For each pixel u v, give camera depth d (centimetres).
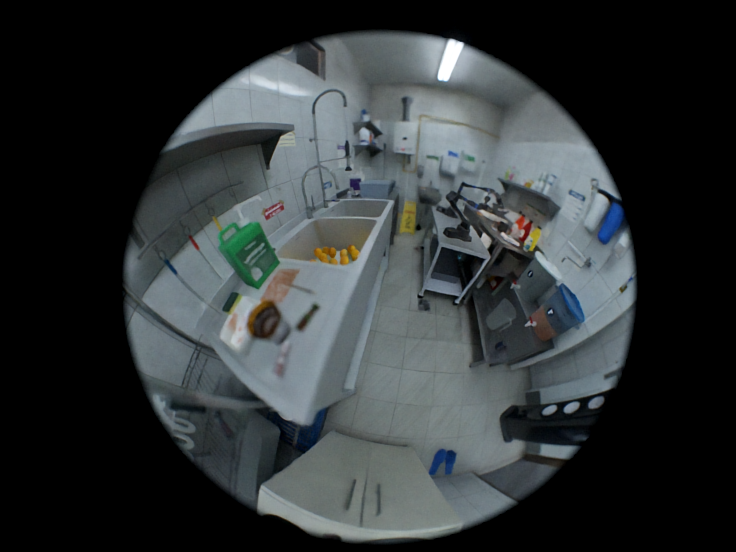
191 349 16.4
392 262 187.3
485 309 107.3
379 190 109.0
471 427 58.5
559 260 48.9
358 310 54.5
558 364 43.4
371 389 89.1
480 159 125.0
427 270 146.0
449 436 57.4
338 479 16.3
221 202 24.4
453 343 112.8
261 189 41.5
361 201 112.5
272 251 44.5
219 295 32.7
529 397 54.0
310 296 40.0
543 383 51.6
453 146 125.5
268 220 53.6
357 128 90.5
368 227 82.3
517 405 57.8
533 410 33.6
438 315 133.6
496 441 41.0
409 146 136.2
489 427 53.4
